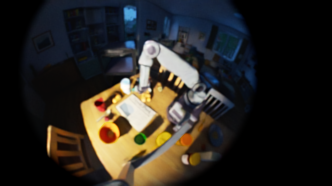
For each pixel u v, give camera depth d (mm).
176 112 363
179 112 344
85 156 436
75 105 1129
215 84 1123
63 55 1268
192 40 3509
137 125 409
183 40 3972
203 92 255
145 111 500
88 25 1387
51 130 173
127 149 278
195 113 270
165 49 232
